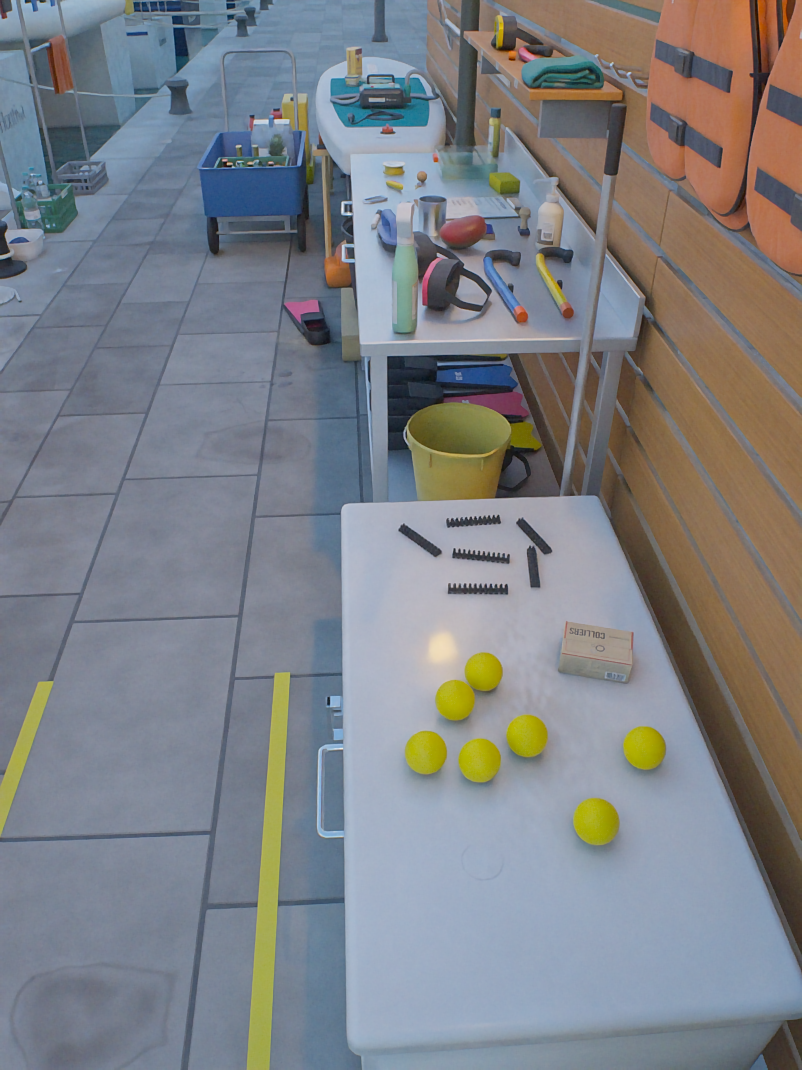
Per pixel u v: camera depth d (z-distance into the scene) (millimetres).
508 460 2527
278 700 2109
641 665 1456
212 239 4650
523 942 1063
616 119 1443
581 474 2353
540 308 1896
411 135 3936
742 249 1336
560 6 2348
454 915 1093
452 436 2363
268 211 4539
